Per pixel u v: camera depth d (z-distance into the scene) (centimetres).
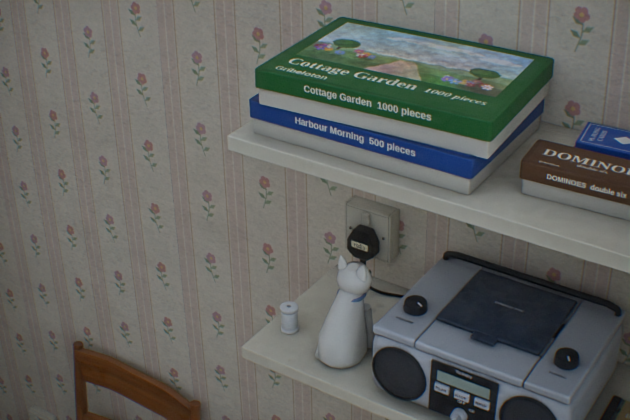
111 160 195.9
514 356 131.0
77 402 229.4
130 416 232.4
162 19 171.9
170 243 196.2
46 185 212.3
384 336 137.3
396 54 133.2
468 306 139.8
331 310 146.6
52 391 249.2
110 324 220.4
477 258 148.4
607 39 127.6
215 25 165.6
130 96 184.9
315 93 126.3
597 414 137.5
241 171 176.5
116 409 234.7
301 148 132.1
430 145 121.1
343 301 145.4
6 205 224.8
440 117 118.2
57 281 225.6
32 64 197.9
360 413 185.7
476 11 137.1
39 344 242.8
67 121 198.9
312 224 172.2
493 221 116.9
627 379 143.7
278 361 150.0
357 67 129.5
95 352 223.1
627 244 110.4
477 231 153.0
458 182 120.5
